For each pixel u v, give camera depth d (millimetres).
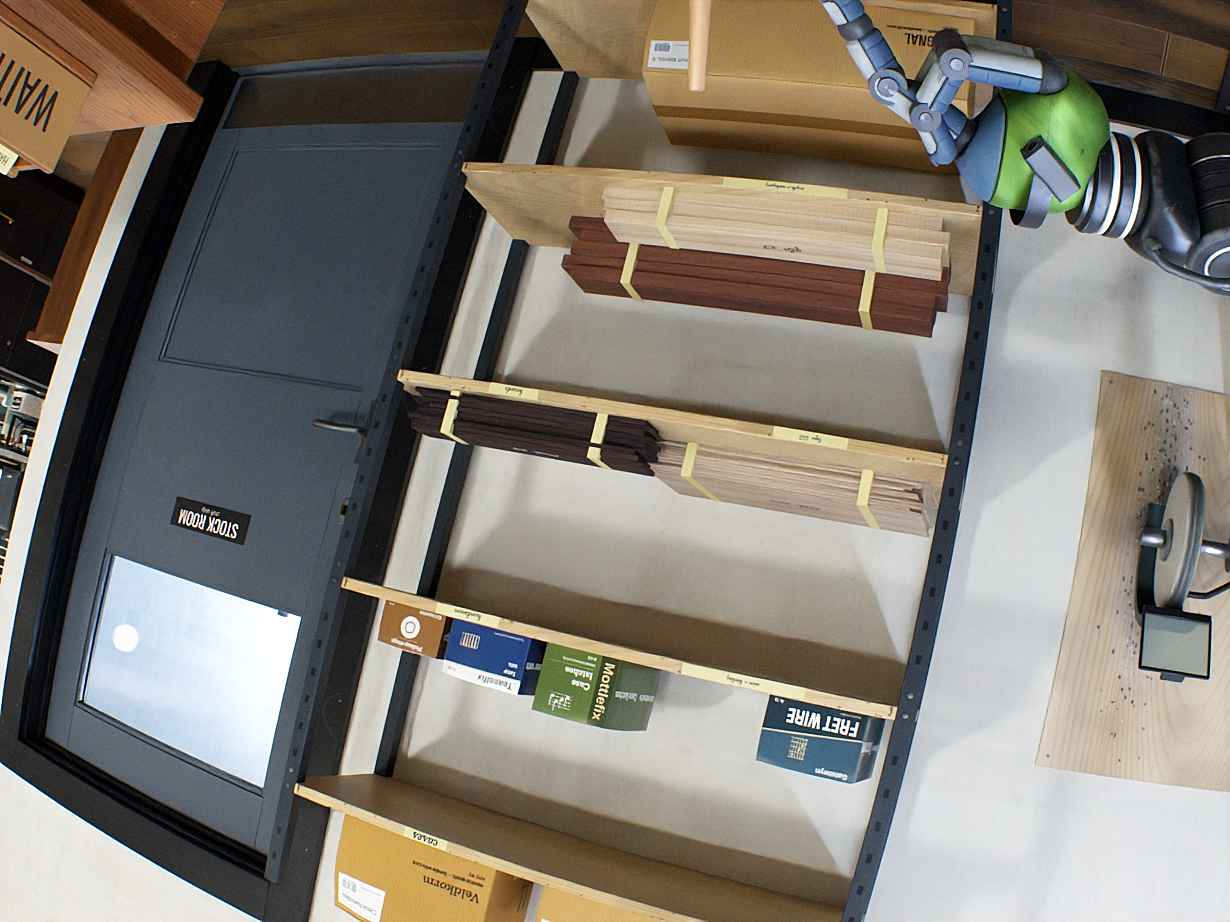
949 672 1716
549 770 1898
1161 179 447
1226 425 1635
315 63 2599
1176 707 1560
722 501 1882
